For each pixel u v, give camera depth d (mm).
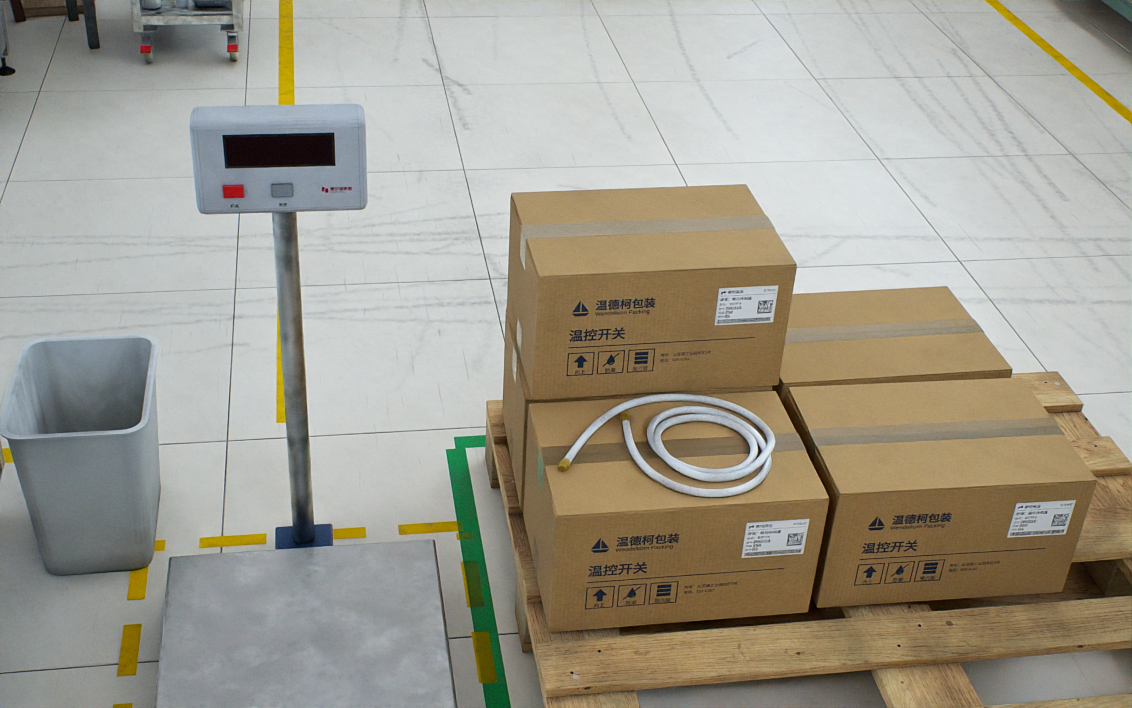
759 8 5189
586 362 2352
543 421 2328
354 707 2162
